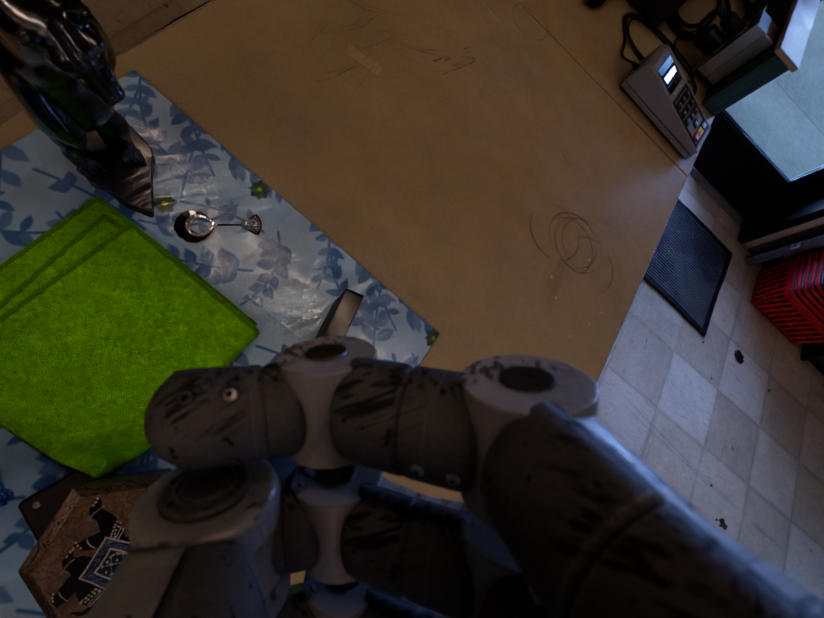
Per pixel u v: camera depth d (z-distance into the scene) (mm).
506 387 71
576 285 579
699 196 2327
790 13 749
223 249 416
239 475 91
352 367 83
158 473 307
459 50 606
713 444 1901
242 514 82
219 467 84
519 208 575
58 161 381
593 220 623
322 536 91
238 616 68
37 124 317
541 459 56
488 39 635
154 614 62
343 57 528
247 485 88
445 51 595
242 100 463
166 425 77
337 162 488
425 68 574
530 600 67
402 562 83
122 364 355
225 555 75
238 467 93
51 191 373
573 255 591
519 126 614
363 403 77
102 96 259
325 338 99
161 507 83
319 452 85
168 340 372
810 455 2136
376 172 505
